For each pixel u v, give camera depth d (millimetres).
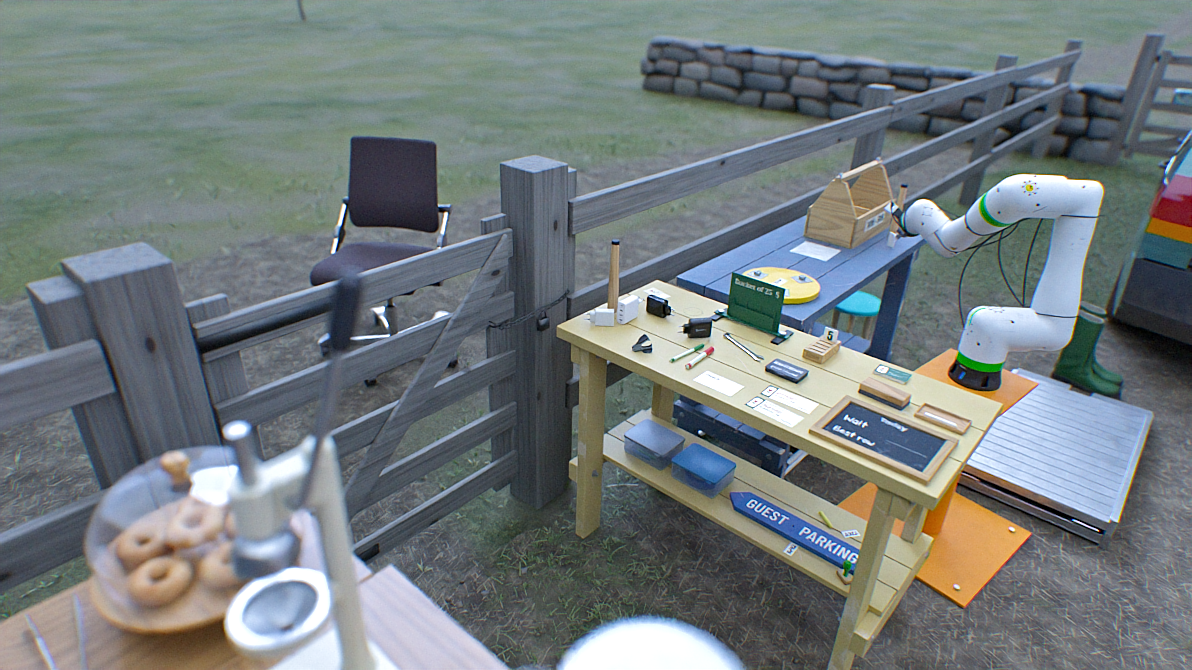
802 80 9646
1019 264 4968
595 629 2153
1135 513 2698
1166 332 3490
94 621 1062
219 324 1552
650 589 2297
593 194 2262
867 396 1875
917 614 2241
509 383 2391
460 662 1018
